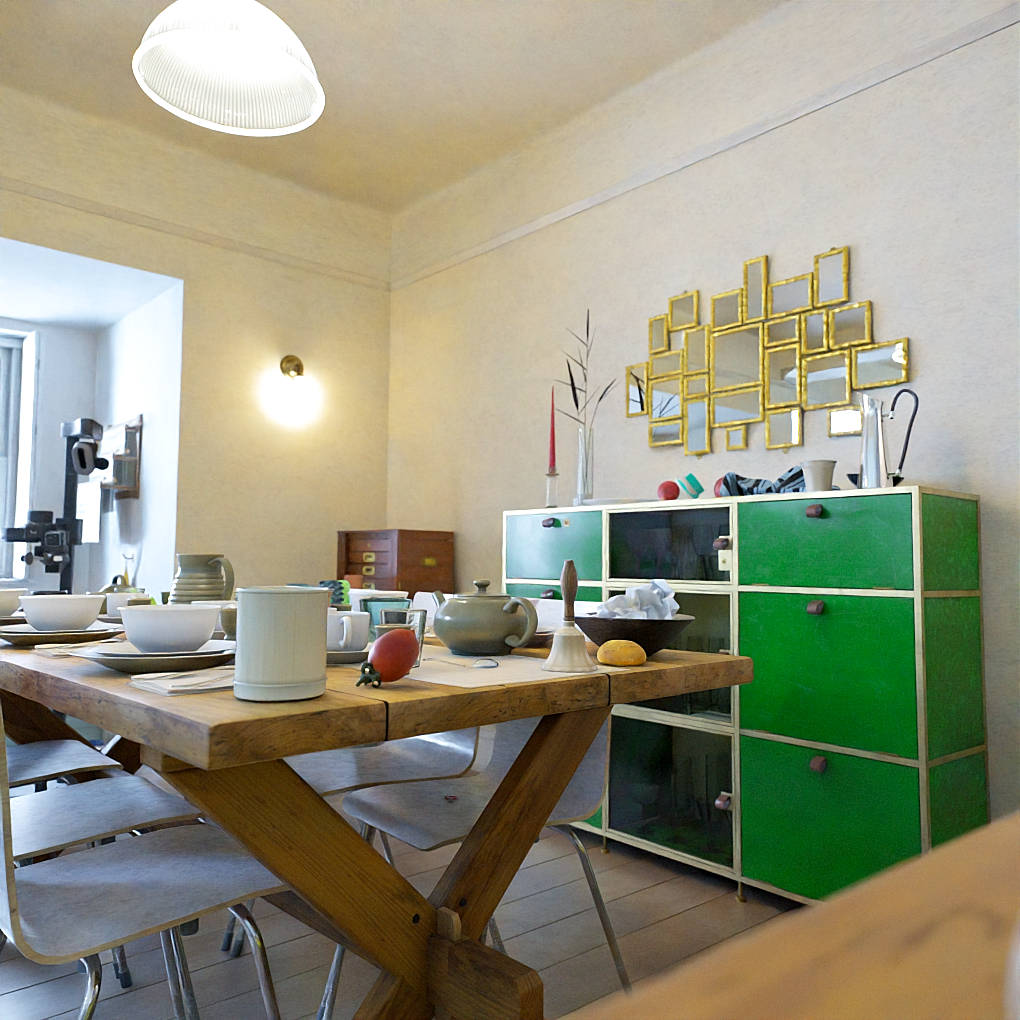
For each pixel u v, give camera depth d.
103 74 3.311
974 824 2.181
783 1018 0.243
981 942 0.295
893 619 2.087
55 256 3.582
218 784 1.068
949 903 0.328
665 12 2.893
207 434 3.884
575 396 3.188
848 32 2.678
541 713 1.117
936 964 0.278
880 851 2.086
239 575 3.955
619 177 3.365
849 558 2.177
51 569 2.777
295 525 4.149
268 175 4.106
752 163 2.910
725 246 2.973
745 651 2.389
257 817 1.101
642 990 0.257
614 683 1.214
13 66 3.278
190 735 0.842
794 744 2.276
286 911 1.572
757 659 2.359
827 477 2.304
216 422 3.914
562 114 3.532
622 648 1.307
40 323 4.589
